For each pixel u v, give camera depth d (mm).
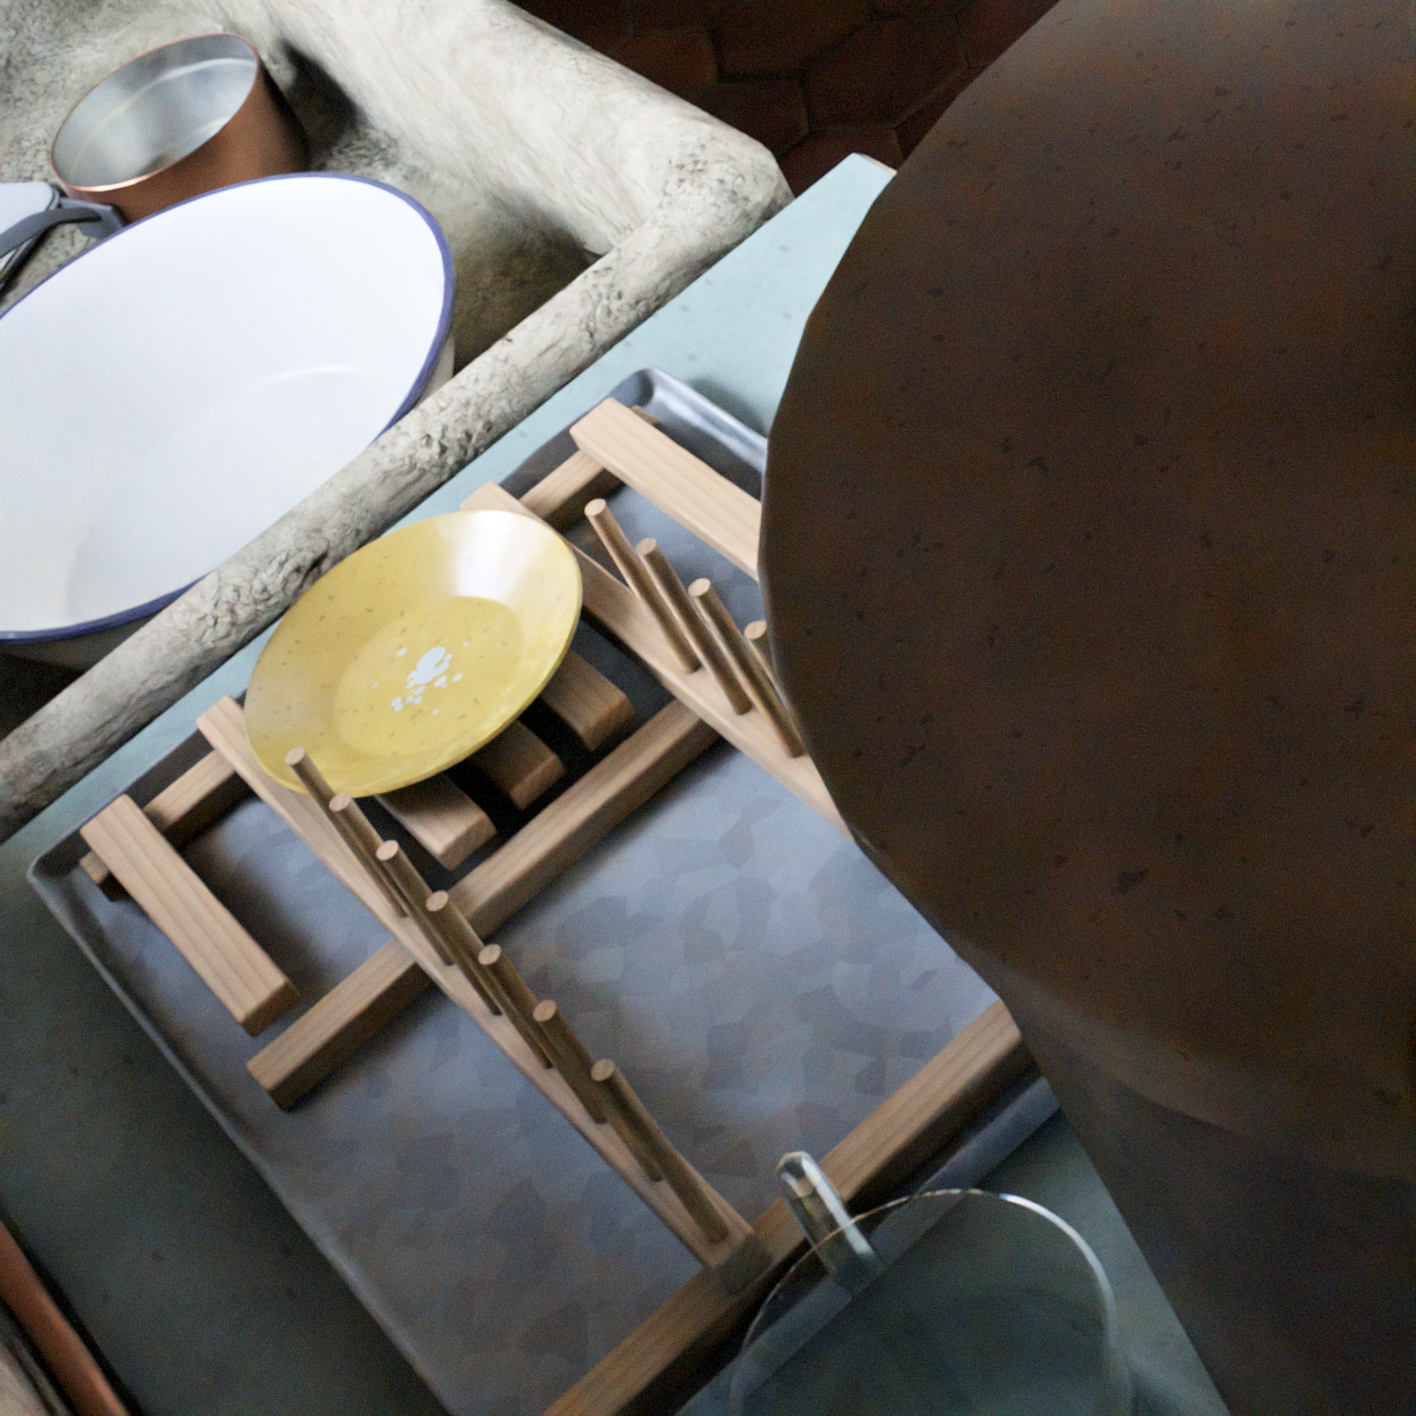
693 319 1517
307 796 1327
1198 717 380
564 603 1333
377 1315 1145
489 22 1780
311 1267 1197
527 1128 1200
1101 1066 384
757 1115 1163
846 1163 1113
